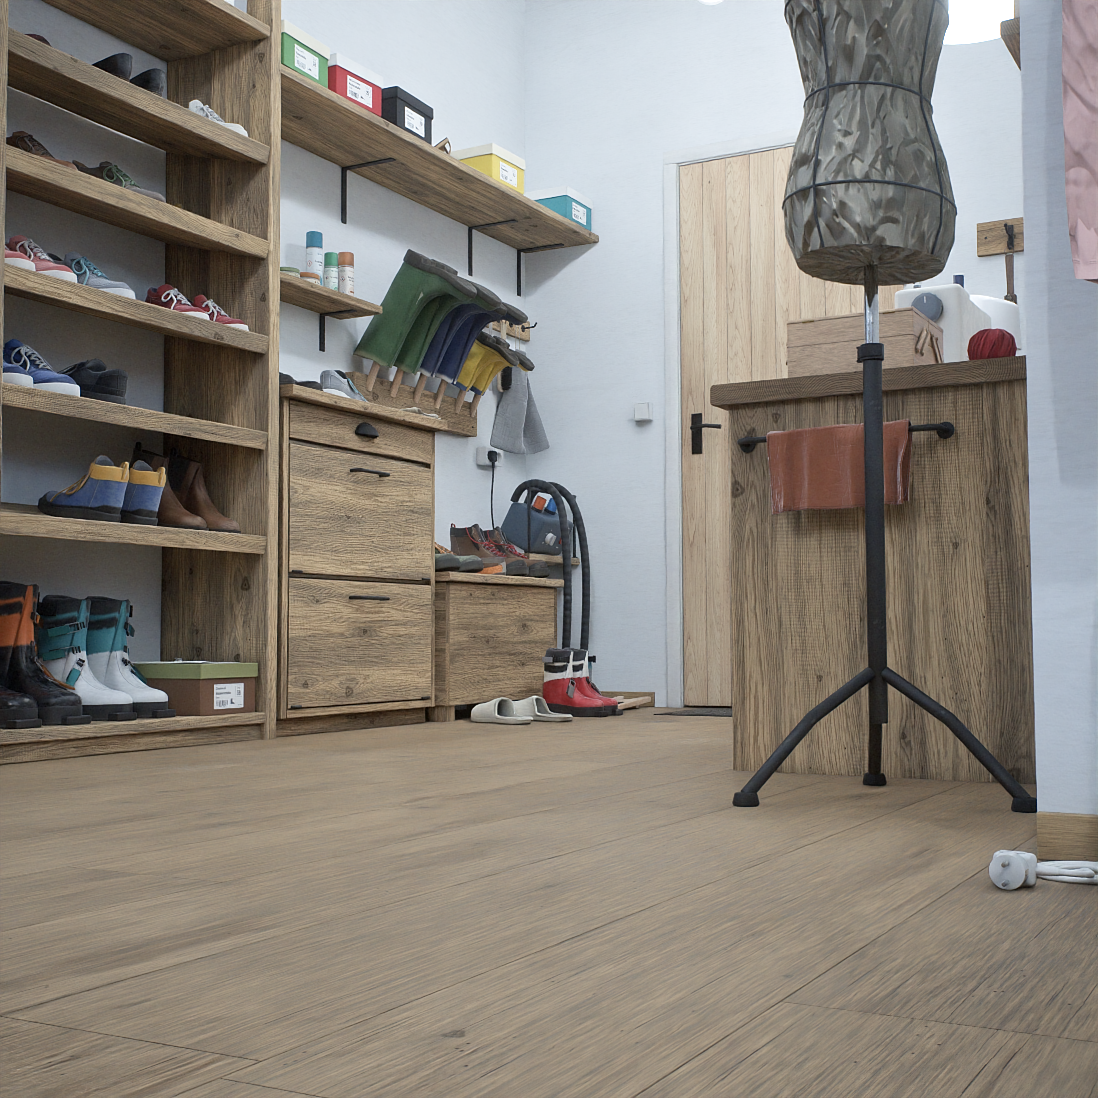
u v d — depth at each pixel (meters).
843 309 5.050
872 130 2.200
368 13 4.804
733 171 5.279
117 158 3.784
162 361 3.903
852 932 1.254
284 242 4.377
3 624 3.232
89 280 3.335
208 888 1.486
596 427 5.494
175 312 3.433
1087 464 1.665
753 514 2.782
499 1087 0.826
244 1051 0.900
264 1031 0.946
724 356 5.258
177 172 3.913
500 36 5.573
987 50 4.855
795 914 1.336
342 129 4.295
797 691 2.721
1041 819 1.658
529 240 5.495
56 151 3.604
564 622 5.180
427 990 1.052
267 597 3.690
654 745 3.420
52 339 3.572
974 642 2.568
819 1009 0.996
